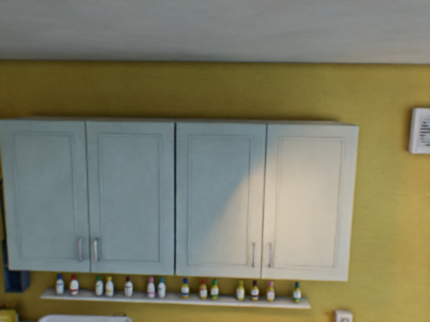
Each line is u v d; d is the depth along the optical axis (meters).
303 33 1.105
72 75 2.051
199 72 2.021
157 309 2.243
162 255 1.850
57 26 1.047
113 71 2.039
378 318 2.194
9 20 0.971
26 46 1.491
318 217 1.788
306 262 1.825
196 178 1.784
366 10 0.808
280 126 1.730
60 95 2.071
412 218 2.095
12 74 2.064
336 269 1.824
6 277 2.169
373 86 1.995
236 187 1.782
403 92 1.993
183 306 2.234
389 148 2.041
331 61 1.921
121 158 1.784
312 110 2.027
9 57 1.944
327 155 1.741
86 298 2.147
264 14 0.861
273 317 2.220
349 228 1.790
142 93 2.051
